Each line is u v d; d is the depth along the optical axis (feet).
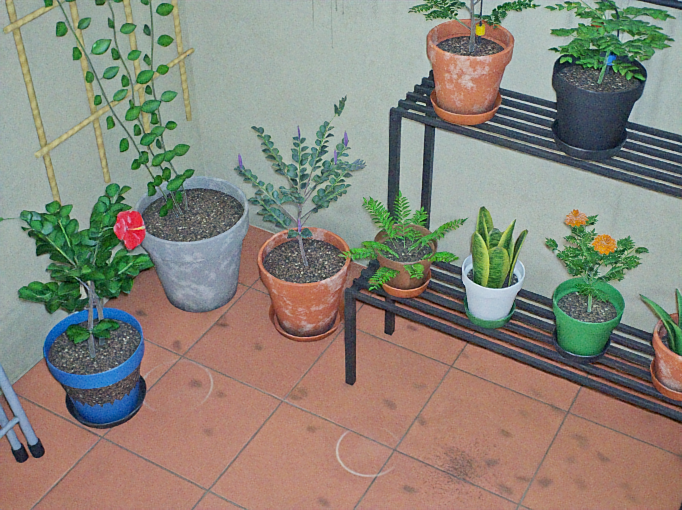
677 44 6.199
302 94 8.066
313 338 8.033
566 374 6.444
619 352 6.595
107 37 7.449
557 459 7.123
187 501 6.867
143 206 8.212
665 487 6.920
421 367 7.858
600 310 6.435
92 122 7.606
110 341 7.310
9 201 7.085
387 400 7.583
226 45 8.194
